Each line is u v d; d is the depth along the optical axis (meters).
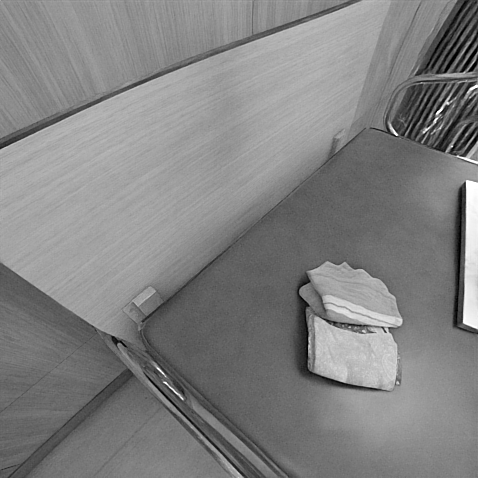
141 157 0.365
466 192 0.598
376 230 0.567
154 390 0.513
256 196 0.687
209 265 0.542
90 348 0.742
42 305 0.529
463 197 0.601
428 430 0.346
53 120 0.270
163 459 0.881
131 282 0.505
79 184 0.318
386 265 0.514
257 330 0.452
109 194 0.360
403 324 0.439
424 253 0.527
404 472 0.322
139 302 0.535
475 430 0.345
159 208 0.451
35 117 0.342
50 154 0.272
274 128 0.570
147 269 0.520
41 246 0.323
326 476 0.324
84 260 0.390
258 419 0.368
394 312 0.421
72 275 0.387
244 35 0.519
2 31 0.276
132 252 0.461
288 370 0.407
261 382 0.399
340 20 0.517
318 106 0.660
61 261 0.359
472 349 0.406
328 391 0.383
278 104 0.530
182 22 0.413
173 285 0.630
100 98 0.295
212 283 0.511
